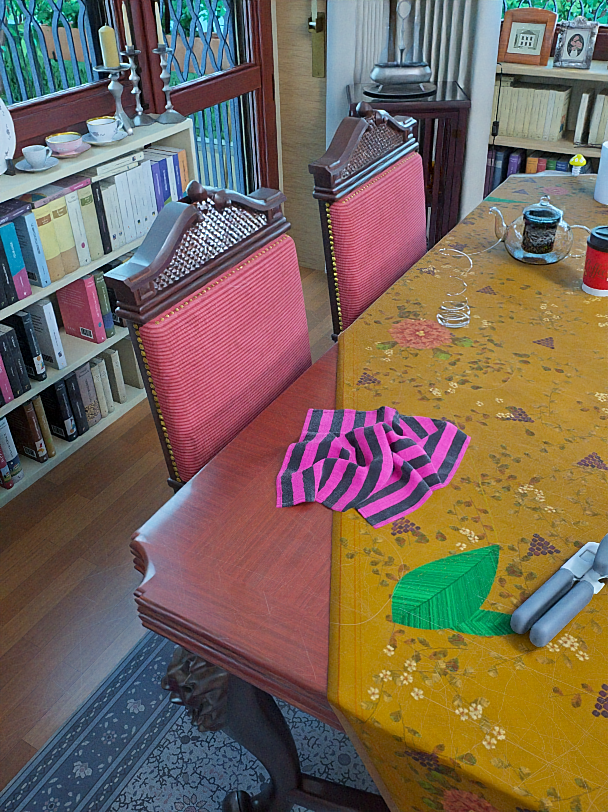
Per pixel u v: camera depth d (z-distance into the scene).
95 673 1.694
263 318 1.369
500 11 2.783
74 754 1.531
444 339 1.362
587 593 0.834
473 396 1.208
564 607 0.812
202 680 1.013
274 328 1.406
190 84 2.628
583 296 1.487
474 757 0.709
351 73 2.864
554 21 2.804
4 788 1.480
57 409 2.299
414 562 0.916
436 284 1.549
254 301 1.342
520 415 1.162
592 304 1.458
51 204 2.028
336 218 1.602
